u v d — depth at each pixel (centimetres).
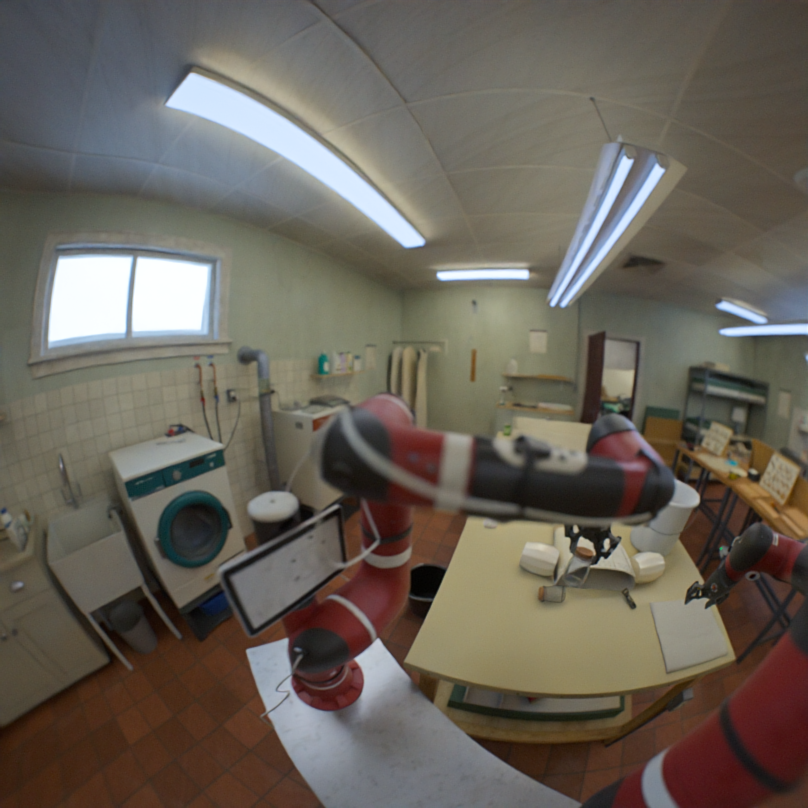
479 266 307.6
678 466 305.4
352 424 28.7
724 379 262.3
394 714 42.2
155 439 126.1
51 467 56.7
